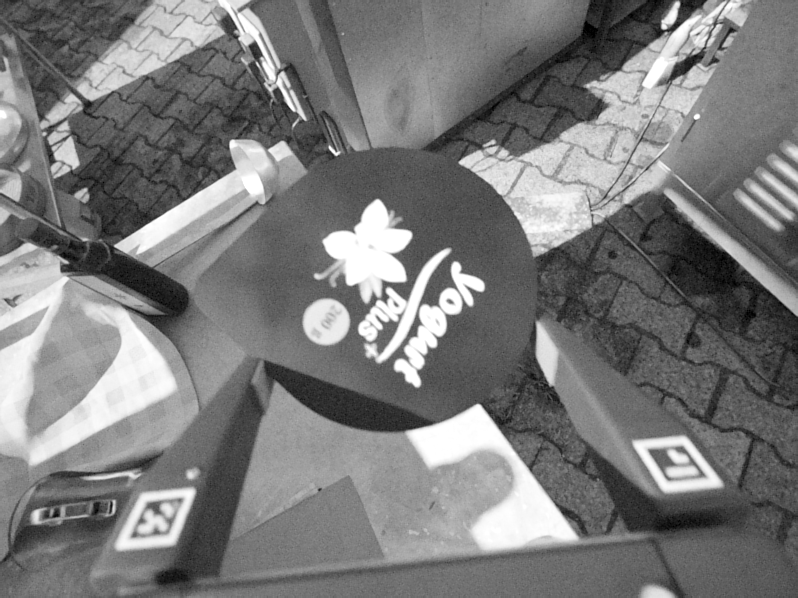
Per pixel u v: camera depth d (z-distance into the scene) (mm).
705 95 946
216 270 152
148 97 1971
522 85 1658
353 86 1141
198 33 2095
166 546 89
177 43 2090
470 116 1549
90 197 1789
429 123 1443
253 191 543
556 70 1661
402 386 144
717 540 75
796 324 1189
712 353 1194
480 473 386
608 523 1084
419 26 1128
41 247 353
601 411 111
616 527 1077
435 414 142
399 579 74
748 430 1113
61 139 1955
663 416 107
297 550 378
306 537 381
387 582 74
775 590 69
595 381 120
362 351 146
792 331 1184
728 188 1000
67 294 477
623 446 101
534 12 1353
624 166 1447
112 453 444
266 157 486
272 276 151
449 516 377
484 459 390
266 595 74
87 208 1657
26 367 440
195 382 463
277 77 860
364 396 143
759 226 980
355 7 981
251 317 148
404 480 394
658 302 1270
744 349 1186
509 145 1563
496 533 367
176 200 1710
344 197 158
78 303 479
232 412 122
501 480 382
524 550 77
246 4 730
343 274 152
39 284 1645
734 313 1225
